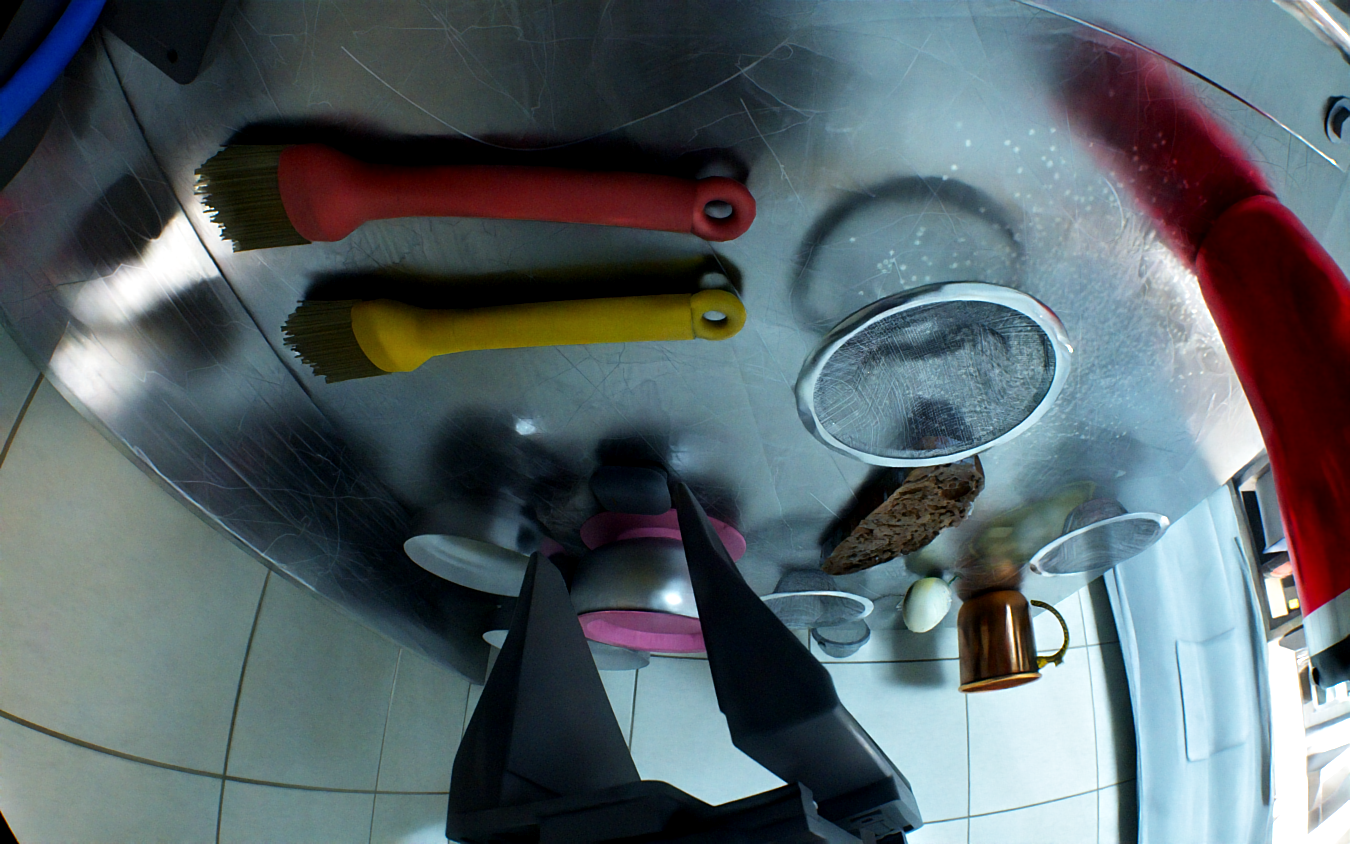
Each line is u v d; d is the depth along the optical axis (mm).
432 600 475
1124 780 506
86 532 150
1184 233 159
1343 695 3437
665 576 353
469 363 266
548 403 289
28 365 115
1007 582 484
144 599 184
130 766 147
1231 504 668
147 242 159
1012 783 531
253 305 233
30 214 91
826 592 413
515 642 141
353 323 218
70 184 108
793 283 212
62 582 131
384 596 391
